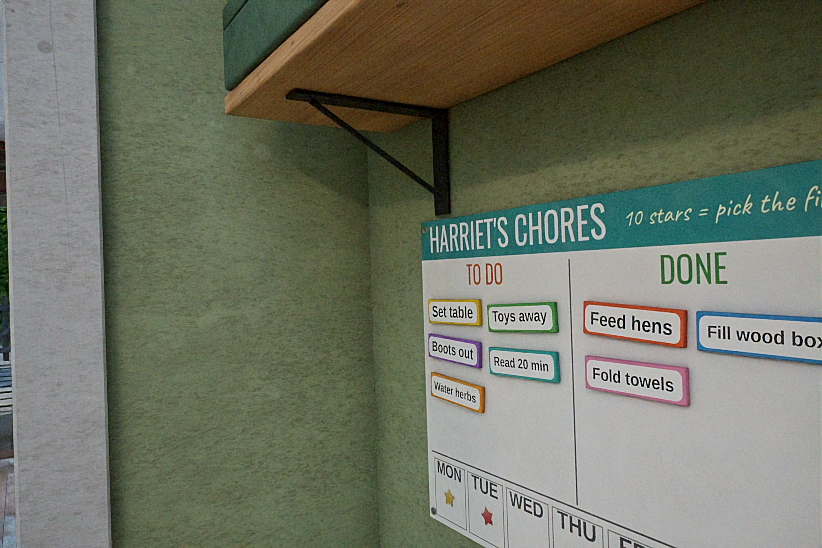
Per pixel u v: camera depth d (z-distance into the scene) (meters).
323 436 0.760
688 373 0.414
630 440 0.457
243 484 0.706
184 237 0.677
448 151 0.652
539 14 0.414
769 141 0.373
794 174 0.356
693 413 0.413
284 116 0.655
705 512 0.407
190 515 0.673
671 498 0.429
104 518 0.612
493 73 0.534
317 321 0.760
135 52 0.654
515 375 0.554
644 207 0.442
